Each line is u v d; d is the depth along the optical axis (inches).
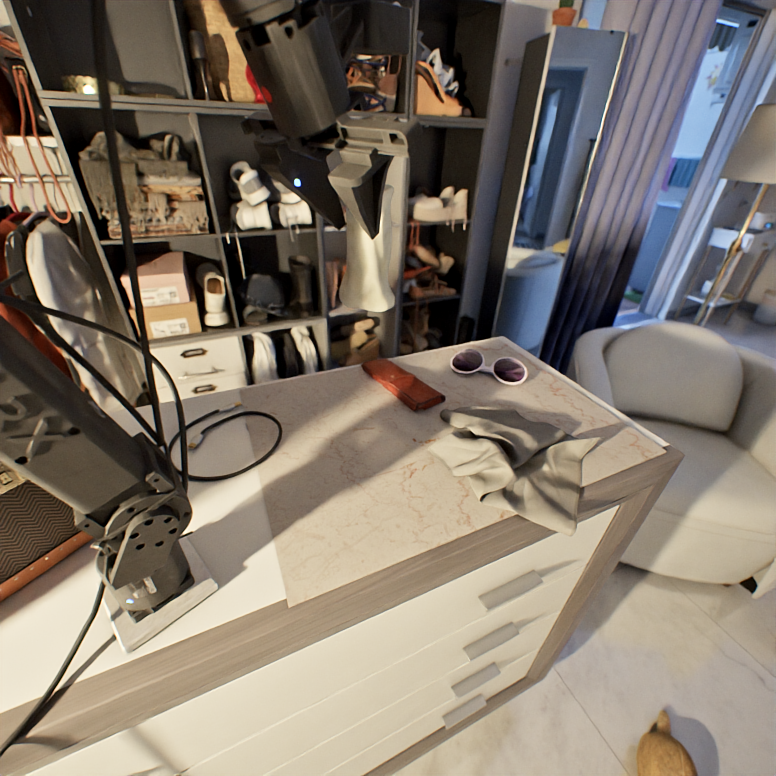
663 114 72.19
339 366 76.44
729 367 57.99
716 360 58.10
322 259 58.65
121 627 13.20
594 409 25.42
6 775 11.70
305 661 16.79
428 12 55.85
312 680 18.06
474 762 39.15
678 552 51.13
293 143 10.67
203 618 13.95
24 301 9.49
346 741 24.82
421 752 33.59
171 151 44.93
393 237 64.07
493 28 53.33
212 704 15.39
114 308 57.93
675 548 50.80
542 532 19.24
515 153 69.39
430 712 29.67
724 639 49.68
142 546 11.75
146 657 12.87
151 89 49.98
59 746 12.00
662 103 69.95
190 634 13.50
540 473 20.32
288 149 11.97
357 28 10.37
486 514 18.07
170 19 41.61
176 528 12.27
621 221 81.30
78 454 9.83
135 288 10.17
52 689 11.86
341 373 28.18
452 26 60.50
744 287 130.41
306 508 18.02
